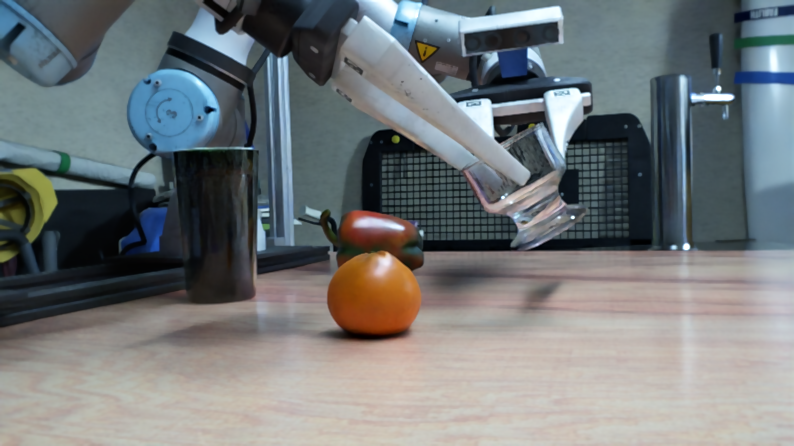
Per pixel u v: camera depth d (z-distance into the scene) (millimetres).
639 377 345
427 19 763
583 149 2710
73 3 426
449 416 294
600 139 2653
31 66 423
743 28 2382
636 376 347
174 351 441
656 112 1469
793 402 298
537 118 667
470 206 2876
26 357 437
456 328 486
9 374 394
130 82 2887
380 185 2961
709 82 2546
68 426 298
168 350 444
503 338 448
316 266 961
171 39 770
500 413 296
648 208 2584
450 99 448
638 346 413
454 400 317
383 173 3003
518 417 290
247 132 3104
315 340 461
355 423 289
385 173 3000
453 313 547
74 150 2618
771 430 265
